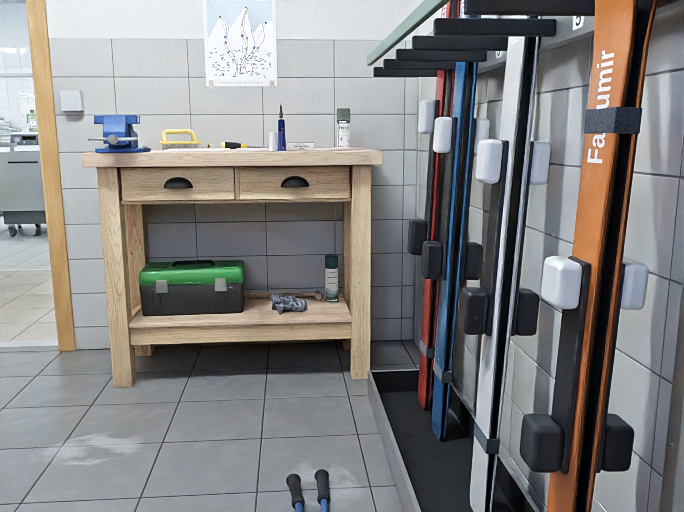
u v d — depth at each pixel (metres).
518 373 1.575
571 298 0.920
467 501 1.541
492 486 1.415
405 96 2.712
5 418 2.128
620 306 0.934
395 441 1.682
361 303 2.395
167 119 2.653
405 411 2.046
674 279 0.930
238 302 2.476
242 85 2.647
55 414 2.157
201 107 2.654
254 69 2.639
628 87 0.876
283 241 2.790
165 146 2.518
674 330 0.932
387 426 1.769
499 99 1.677
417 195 2.756
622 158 0.890
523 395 1.544
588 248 0.930
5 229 6.516
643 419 1.019
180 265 2.526
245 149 2.367
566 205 1.285
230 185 2.283
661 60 0.951
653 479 0.994
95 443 1.952
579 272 0.915
